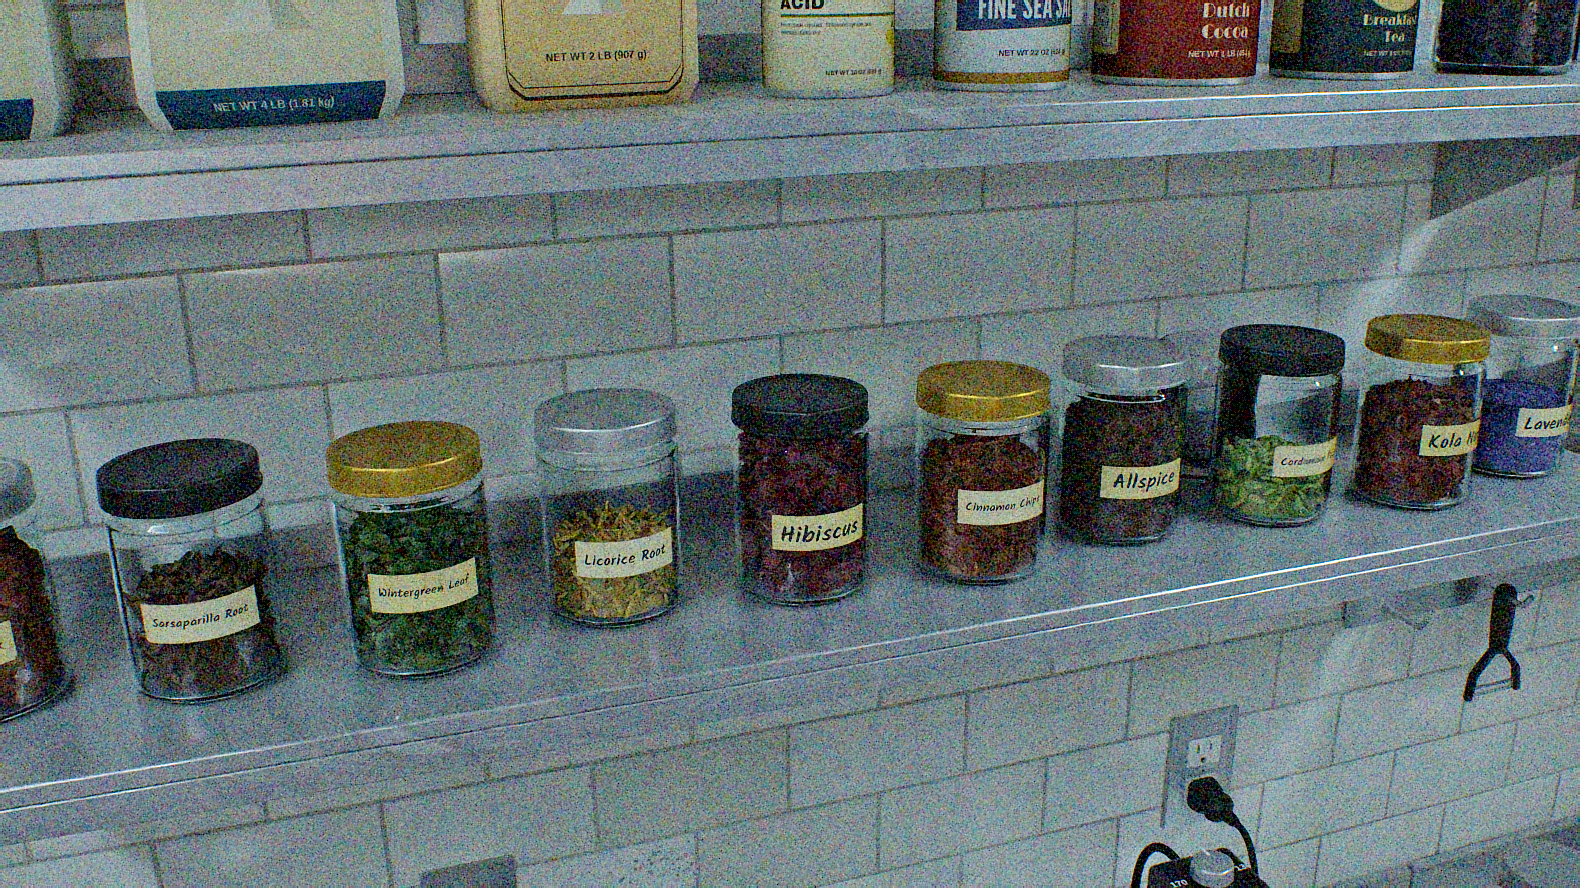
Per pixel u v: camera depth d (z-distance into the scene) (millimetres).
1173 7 795
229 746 689
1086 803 1191
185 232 818
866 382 997
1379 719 1281
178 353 838
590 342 921
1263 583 873
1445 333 944
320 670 766
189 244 821
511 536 938
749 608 835
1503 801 1380
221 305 837
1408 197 1108
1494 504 976
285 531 886
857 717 1084
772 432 798
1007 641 820
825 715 1074
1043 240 1010
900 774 1115
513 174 644
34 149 598
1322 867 1318
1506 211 1146
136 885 932
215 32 641
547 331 909
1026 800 1167
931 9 928
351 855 978
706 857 1078
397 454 732
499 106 710
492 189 643
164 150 592
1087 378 889
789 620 819
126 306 820
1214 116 759
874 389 1001
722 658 774
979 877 1177
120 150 587
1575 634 1338
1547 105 833
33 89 627
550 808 1019
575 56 706
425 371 892
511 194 647
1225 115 760
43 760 677
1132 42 813
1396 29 845
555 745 743
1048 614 824
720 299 942
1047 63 782
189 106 650
